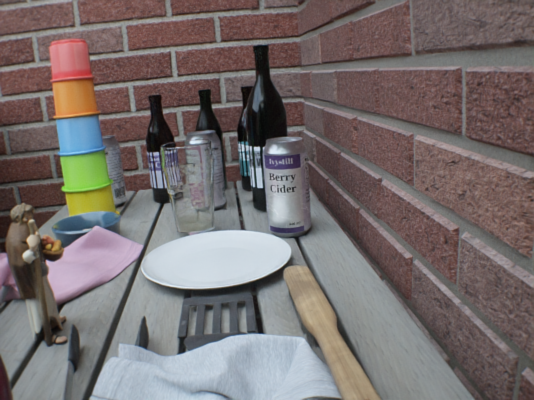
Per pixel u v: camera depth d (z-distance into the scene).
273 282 0.578
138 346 0.409
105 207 0.867
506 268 0.345
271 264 0.611
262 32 1.138
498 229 0.355
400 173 0.563
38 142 1.151
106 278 0.608
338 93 0.815
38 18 1.076
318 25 0.903
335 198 0.925
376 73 0.614
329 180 0.980
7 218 1.191
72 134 0.820
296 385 0.337
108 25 1.098
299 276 0.505
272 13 1.128
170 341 0.460
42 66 1.106
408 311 0.581
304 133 1.187
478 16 0.348
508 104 0.324
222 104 1.173
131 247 0.702
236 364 0.373
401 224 0.571
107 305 0.544
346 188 0.830
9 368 0.420
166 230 0.808
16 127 1.136
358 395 0.302
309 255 0.655
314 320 0.412
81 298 0.566
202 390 0.351
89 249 0.696
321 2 0.854
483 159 0.372
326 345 0.371
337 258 0.634
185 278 0.593
